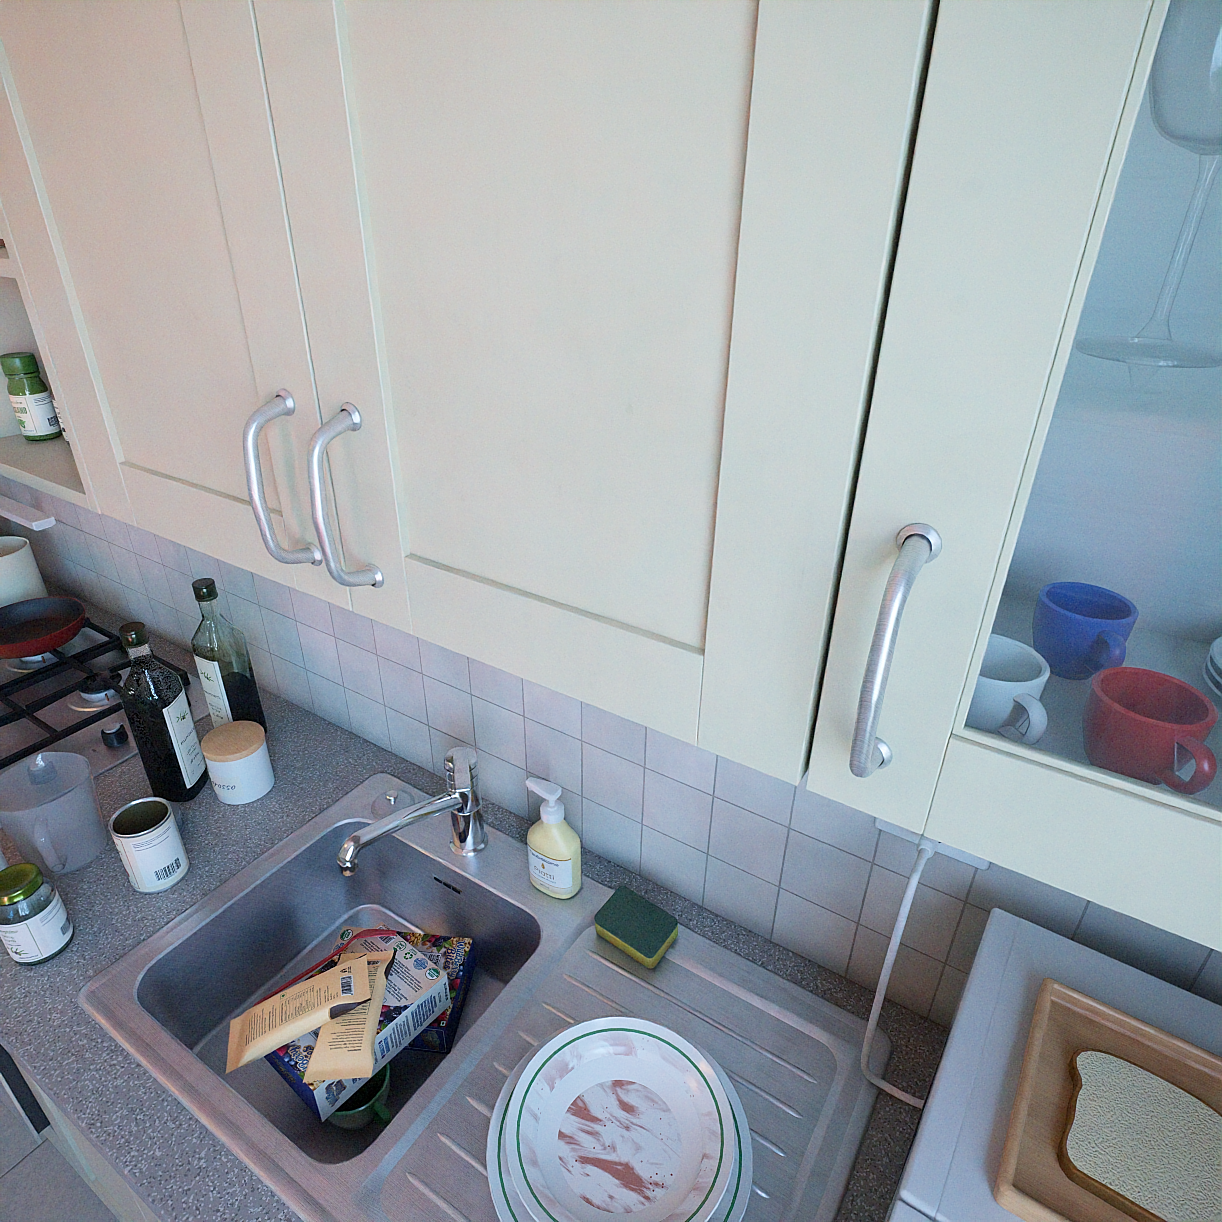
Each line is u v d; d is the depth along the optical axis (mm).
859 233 341
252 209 540
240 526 712
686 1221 721
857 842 892
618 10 366
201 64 511
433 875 1171
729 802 975
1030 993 685
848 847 902
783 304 371
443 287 487
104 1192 1403
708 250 388
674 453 445
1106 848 392
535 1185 748
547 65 395
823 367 373
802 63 328
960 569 376
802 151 341
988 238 317
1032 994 684
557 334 456
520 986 970
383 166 475
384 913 1274
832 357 369
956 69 301
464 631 598
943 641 395
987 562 368
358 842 954
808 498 403
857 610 414
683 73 362
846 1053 901
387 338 530
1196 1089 608
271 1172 785
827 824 905
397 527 592
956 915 858
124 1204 1339
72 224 679
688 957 1009
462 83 424
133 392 735
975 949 863
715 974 989
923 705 415
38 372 1004
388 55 442
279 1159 797
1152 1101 587
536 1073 838
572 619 531
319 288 535
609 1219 743
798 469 400
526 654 570
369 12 438
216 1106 841
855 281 350
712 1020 938
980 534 364
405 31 431
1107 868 396
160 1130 822
